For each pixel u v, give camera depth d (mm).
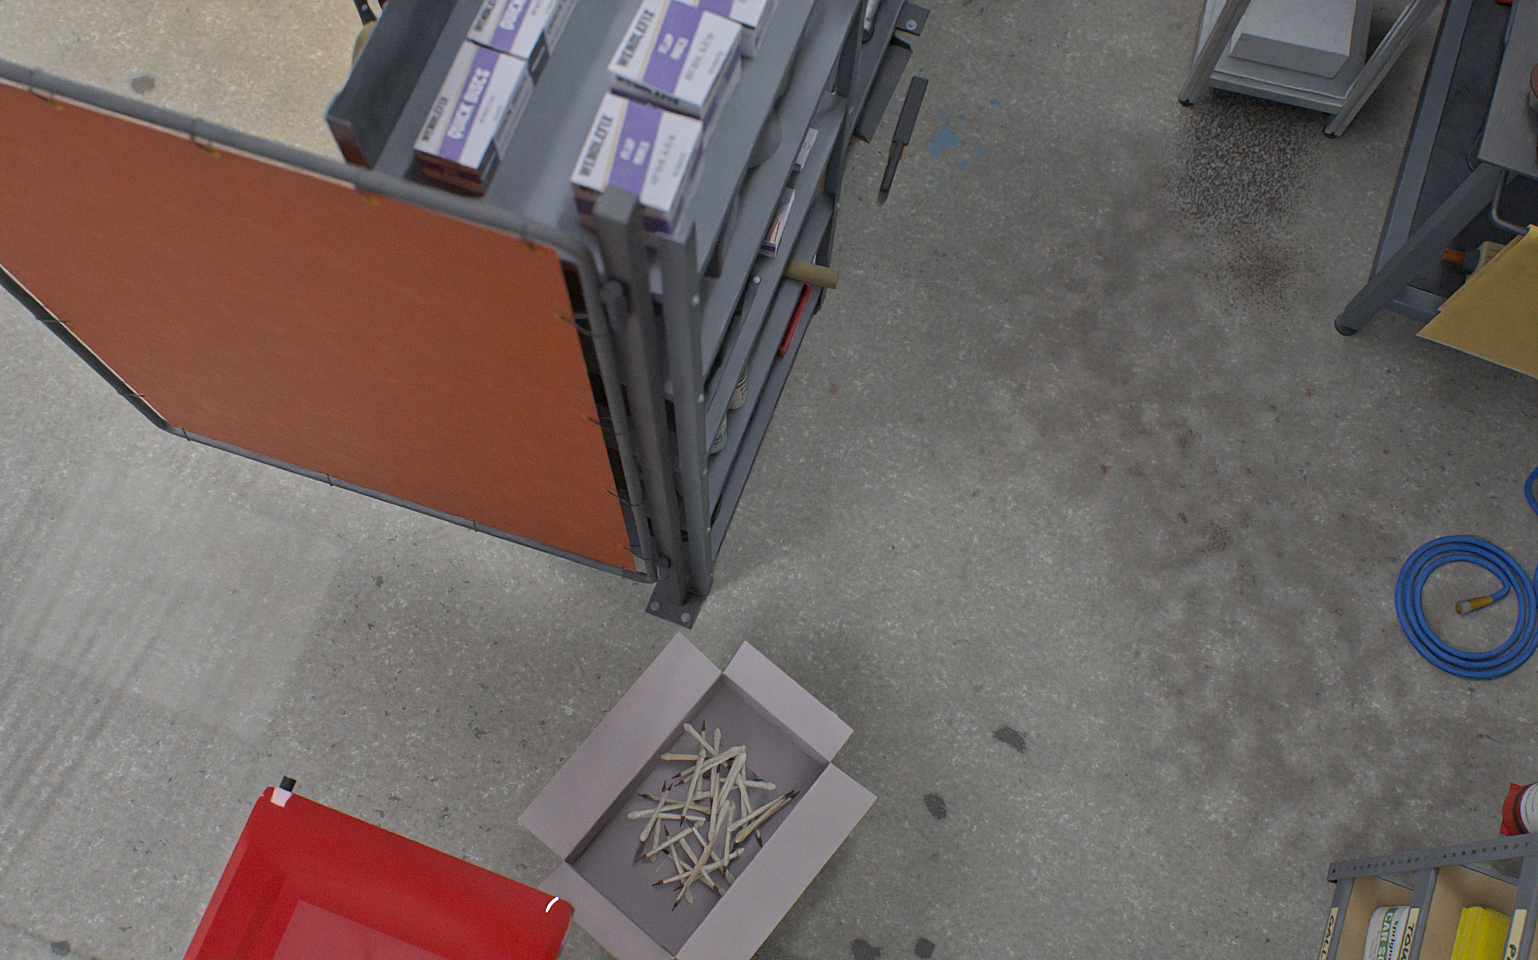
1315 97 3710
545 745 3353
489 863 3277
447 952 2386
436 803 3312
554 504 2844
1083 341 3660
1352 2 3660
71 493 3497
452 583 3454
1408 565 3498
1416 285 3480
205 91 3807
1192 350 3659
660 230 1877
